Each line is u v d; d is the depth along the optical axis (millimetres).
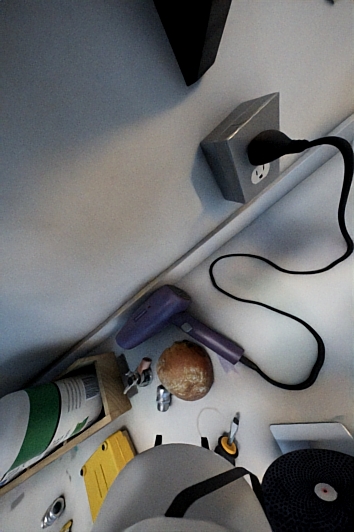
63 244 197
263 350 235
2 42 93
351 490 118
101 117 134
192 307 330
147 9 108
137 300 354
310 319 223
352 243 230
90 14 99
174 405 265
